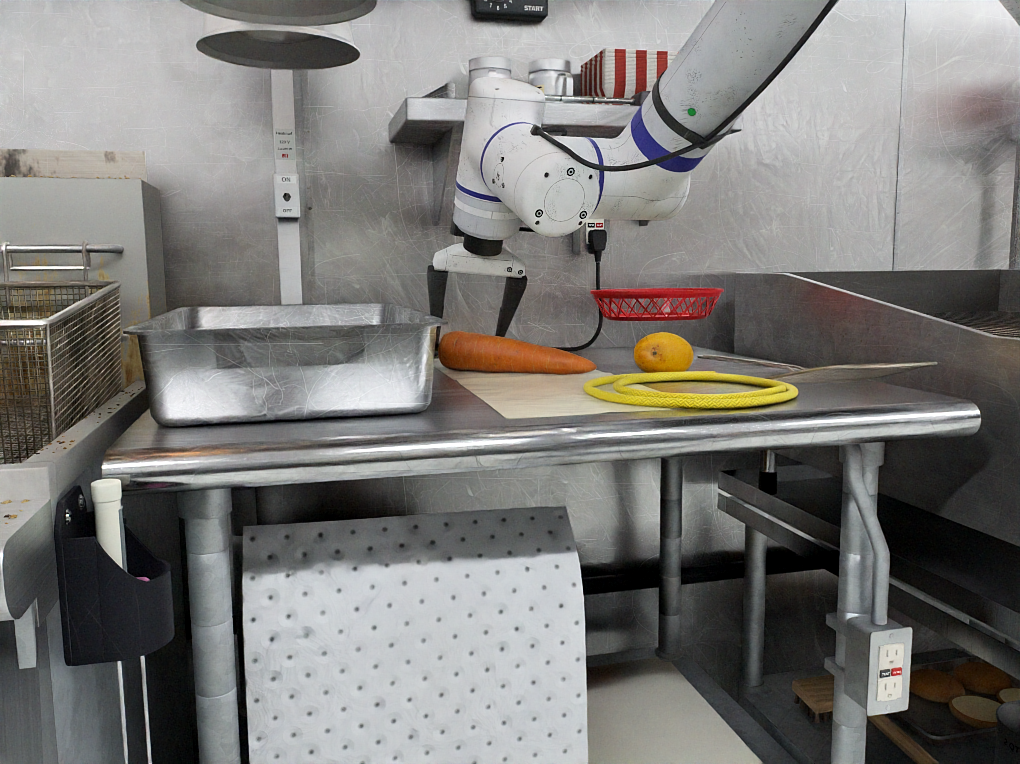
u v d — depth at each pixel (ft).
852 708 3.503
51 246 3.456
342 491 5.083
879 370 3.256
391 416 2.941
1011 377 3.251
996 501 3.346
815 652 6.080
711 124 3.059
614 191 3.377
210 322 4.263
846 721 3.519
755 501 5.022
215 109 4.646
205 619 2.794
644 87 4.719
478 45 4.956
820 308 4.413
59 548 2.153
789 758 4.205
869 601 3.451
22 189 3.505
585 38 5.108
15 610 1.823
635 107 4.420
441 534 3.222
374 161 4.891
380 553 3.110
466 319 5.141
